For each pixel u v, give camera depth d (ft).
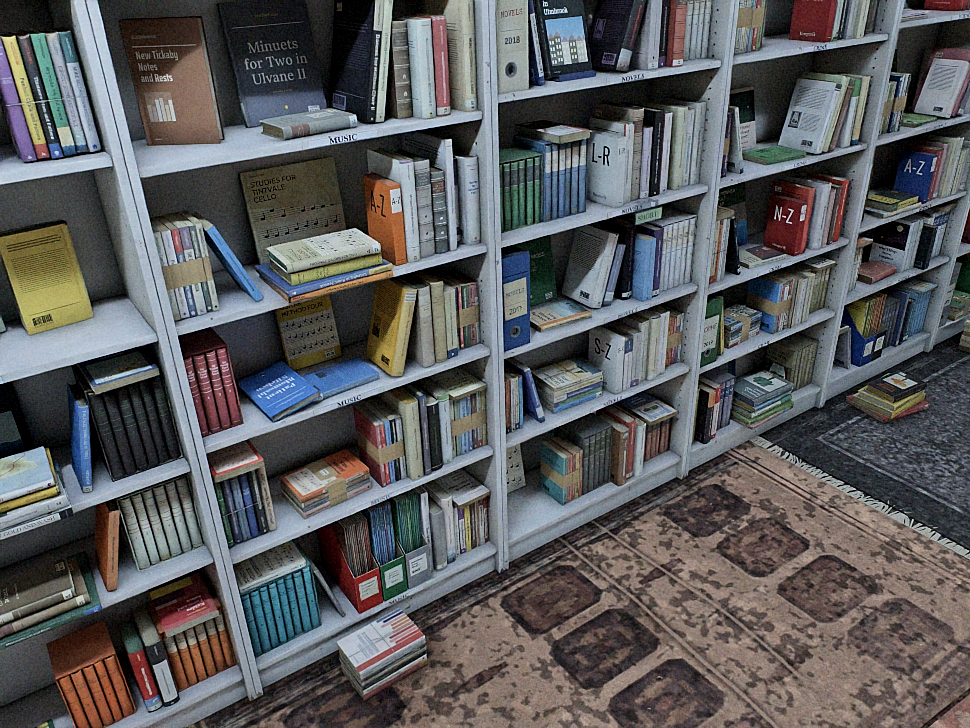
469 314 6.818
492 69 5.849
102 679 6.108
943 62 9.906
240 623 6.453
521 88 6.126
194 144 5.293
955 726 6.390
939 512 8.713
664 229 7.764
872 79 8.766
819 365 10.447
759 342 9.338
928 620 7.375
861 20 8.125
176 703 6.468
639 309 7.847
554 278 7.987
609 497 8.819
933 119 9.845
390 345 6.470
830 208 9.118
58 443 5.968
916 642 7.155
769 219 9.235
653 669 6.991
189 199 5.842
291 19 5.701
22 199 5.235
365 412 6.840
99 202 5.506
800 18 8.140
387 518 7.155
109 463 5.478
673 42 6.821
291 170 6.149
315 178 6.270
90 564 6.066
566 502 8.535
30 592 5.516
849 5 8.039
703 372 9.604
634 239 7.709
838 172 9.423
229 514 6.192
